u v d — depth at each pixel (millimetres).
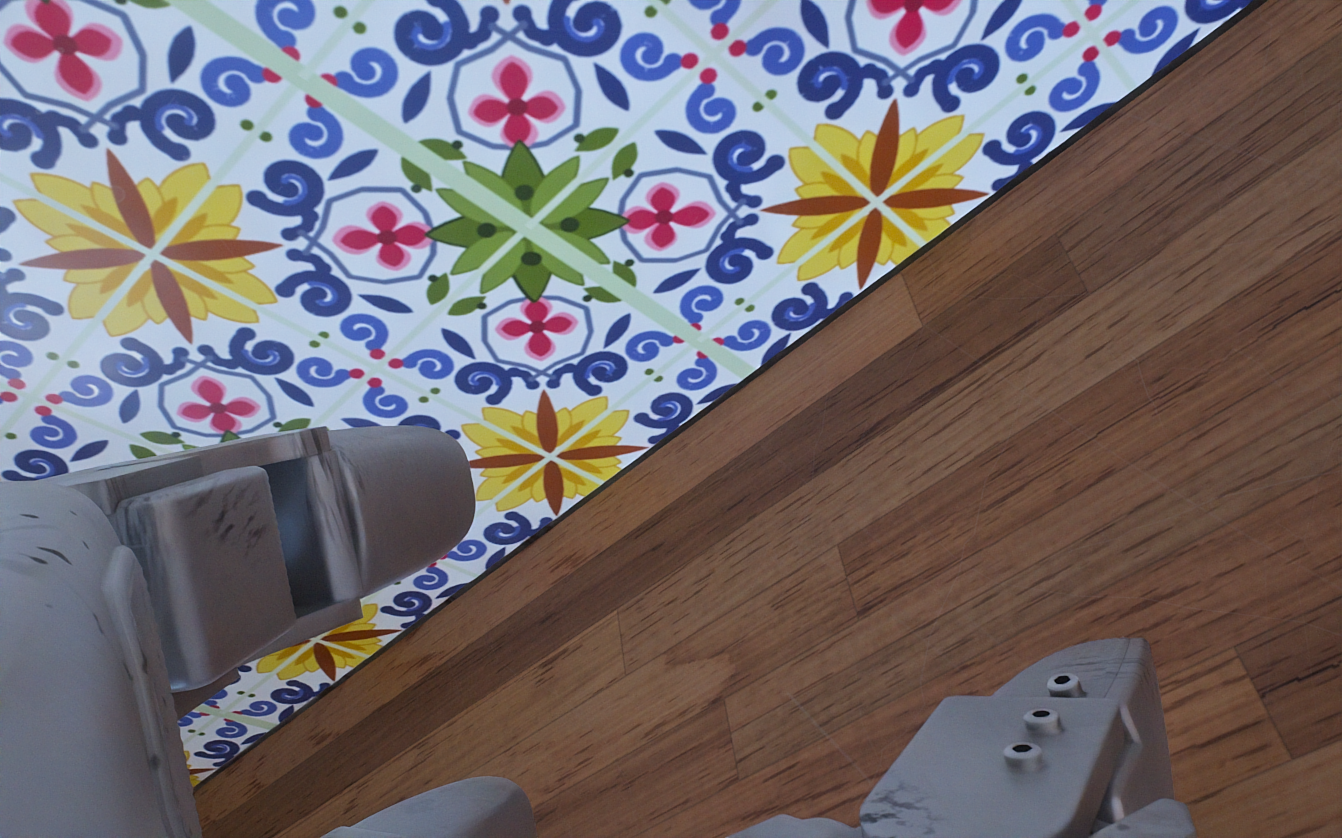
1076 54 263
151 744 72
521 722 341
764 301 308
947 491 266
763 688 281
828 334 316
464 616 384
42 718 55
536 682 343
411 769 370
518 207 272
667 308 305
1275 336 226
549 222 277
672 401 333
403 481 159
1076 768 78
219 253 270
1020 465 255
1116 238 262
